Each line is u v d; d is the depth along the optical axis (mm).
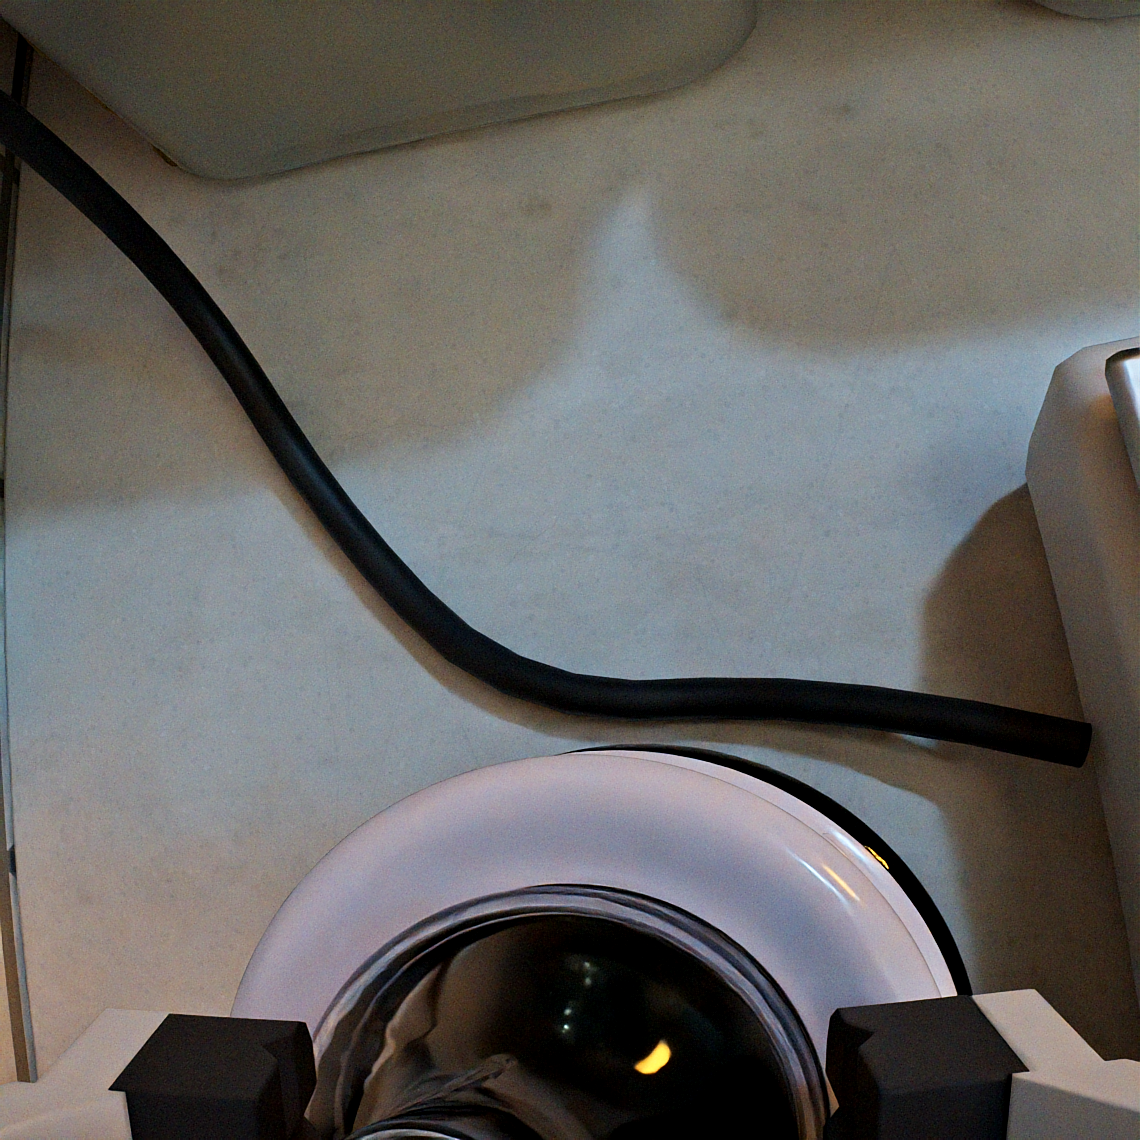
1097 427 148
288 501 215
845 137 212
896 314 203
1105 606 148
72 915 205
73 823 209
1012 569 190
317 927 111
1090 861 178
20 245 241
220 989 198
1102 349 150
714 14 197
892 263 205
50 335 234
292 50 193
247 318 226
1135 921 157
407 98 209
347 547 204
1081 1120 68
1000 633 188
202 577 215
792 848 105
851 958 102
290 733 206
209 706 209
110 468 224
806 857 105
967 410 197
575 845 109
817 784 188
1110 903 175
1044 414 162
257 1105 74
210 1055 80
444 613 198
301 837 201
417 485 211
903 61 214
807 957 103
